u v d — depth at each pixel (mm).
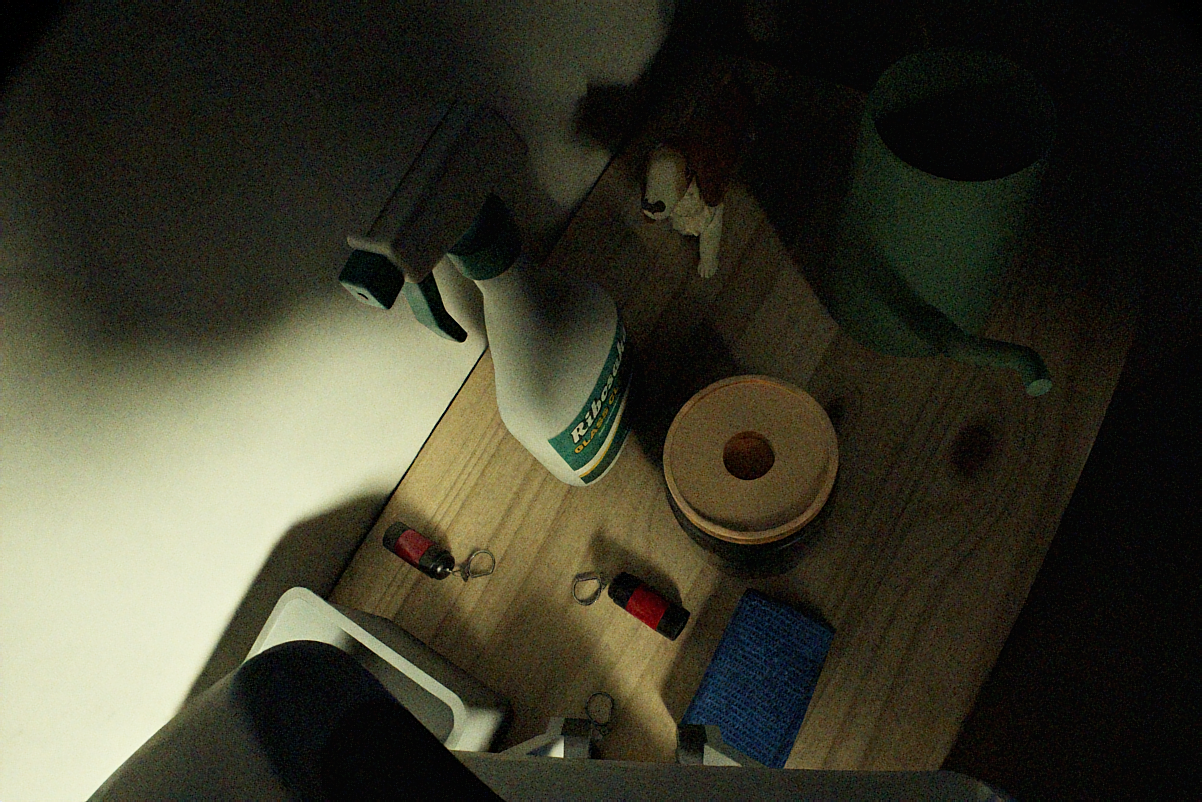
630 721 419
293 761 55
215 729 56
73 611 311
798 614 396
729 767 175
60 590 300
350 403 426
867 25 674
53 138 212
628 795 158
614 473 468
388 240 220
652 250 513
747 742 386
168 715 402
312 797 54
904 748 380
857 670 398
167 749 58
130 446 304
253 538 405
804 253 483
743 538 327
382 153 353
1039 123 315
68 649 317
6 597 275
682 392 474
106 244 251
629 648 432
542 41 413
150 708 386
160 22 224
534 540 468
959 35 623
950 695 382
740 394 351
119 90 225
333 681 68
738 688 396
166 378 305
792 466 334
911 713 385
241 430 360
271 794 54
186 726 58
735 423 347
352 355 408
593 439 411
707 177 399
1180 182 607
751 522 331
